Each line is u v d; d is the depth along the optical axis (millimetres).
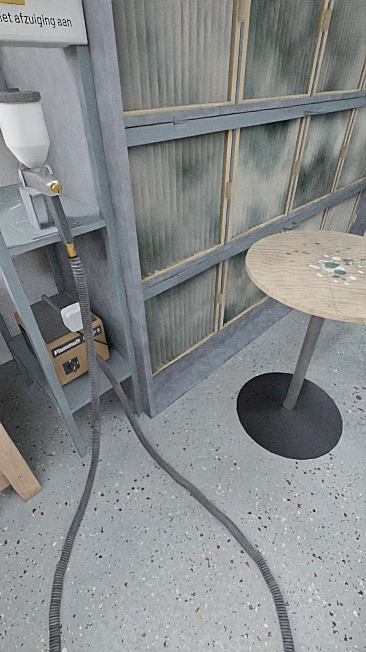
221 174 1204
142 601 954
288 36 1130
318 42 1239
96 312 1353
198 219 1230
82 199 996
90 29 648
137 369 1300
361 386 1588
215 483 1224
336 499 1172
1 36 565
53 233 813
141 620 921
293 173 1540
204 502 1145
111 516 1138
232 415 1465
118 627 910
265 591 968
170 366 1534
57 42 626
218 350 1778
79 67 680
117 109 715
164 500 1178
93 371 1016
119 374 1273
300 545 1060
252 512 1142
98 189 844
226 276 1536
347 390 1569
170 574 1004
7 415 1482
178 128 952
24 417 1472
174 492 1200
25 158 708
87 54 678
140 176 984
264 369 1687
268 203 1519
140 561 1032
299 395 1518
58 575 983
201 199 1206
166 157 1001
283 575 998
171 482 1229
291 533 1088
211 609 937
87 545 1069
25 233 809
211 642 883
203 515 1136
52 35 614
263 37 1055
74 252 816
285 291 879
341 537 1077
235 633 897
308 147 1557
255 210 1481
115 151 766
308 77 1311
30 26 586
